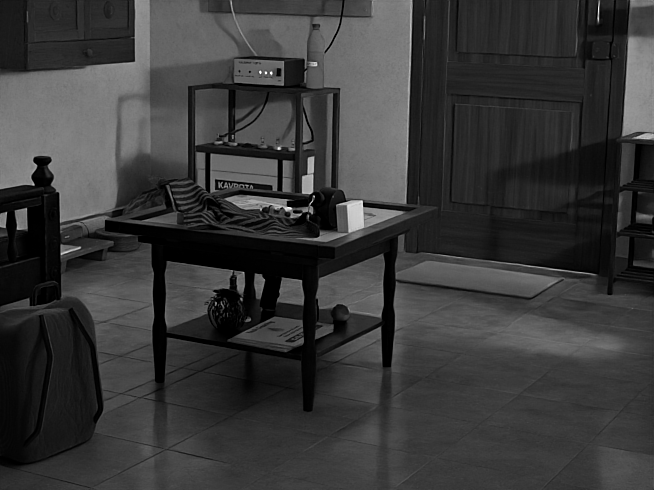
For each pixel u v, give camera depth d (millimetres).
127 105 6246
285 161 5646
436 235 5783
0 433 3207
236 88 5881
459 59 5605
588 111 5360
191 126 5839
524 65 5465
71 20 5332
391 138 5807
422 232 5814
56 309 3270
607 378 4030
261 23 6030
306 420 3593
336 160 5898
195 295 4991
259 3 5995
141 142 6379
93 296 4944
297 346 3707
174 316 4674
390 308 4066
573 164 5438
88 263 5513
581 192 5431
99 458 3275
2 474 3153
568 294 5125
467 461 3305
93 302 4852
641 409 3738
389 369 4084
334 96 5847
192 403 3718
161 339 3871
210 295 4996
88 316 3322
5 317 3212
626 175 5324
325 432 3500
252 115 6134
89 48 5445
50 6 5205
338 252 3458
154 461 3263
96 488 3081
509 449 3397
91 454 3301
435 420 3613
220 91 6198
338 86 5892
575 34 5336
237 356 4193
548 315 4792
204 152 5838
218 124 6234
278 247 3511
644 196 5302
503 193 5602
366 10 5741
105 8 5512
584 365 4165
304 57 5951
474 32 5545
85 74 5943
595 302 5003
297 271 3611
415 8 5650
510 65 5489
